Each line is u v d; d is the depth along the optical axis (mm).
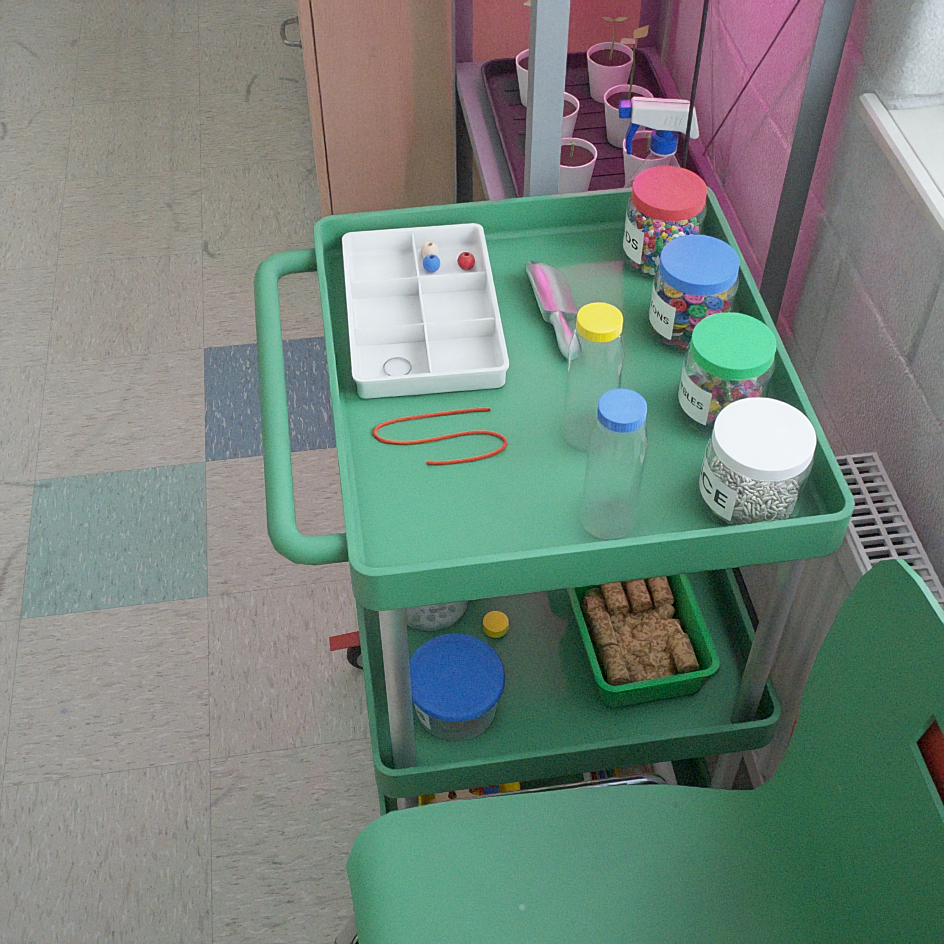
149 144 2963
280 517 1116
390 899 1141
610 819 1198
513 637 1498
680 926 1134
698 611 1449
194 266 2670
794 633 1499
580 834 1187
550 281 1372
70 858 1803
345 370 1293
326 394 2417
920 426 1329
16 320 2558
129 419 2374
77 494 2252
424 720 1395
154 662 2019
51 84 3132
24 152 2942
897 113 1319
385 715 1428
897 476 1398
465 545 1142
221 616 2078
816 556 1140
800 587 1455
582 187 1764
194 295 2608
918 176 1246
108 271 2659
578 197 1413
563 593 1540
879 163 1356
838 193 1470
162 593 2109
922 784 921
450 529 1154
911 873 936
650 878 1164
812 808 1077
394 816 1186
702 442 1225
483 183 1850
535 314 1349
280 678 1999
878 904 980
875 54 1337
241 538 2186
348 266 1355
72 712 1960
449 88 2159
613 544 1086
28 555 2162
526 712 1431
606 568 1106
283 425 1195
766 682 1404
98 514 2222
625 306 1357
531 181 1434
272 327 1281
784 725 1584
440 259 1405
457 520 1161
